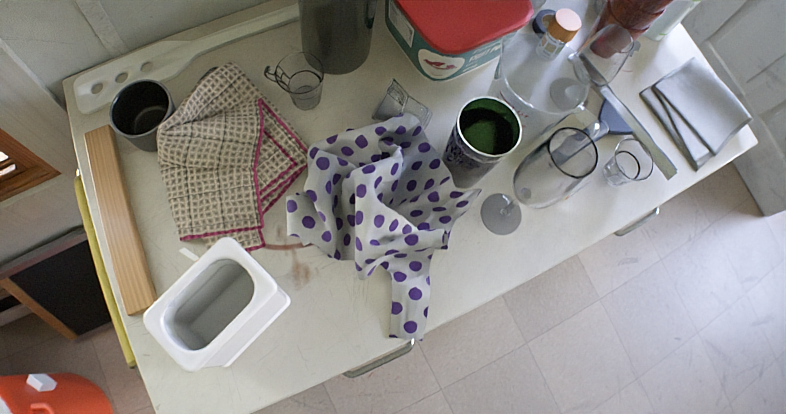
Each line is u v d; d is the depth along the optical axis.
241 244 0.576
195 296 0.473
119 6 0.566
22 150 0.712
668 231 1.624
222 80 0.603
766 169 1.614
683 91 0.736
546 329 1.458
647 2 0.756
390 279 0.590
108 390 1.230
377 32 0.704
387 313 0.577
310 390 1.316
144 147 0.580
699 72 0.731
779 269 1.642
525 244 0.627
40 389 0.925
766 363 1.508
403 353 0.640
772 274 1.630
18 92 0.574
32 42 0.533
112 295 0.618
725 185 1.727
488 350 1.416
